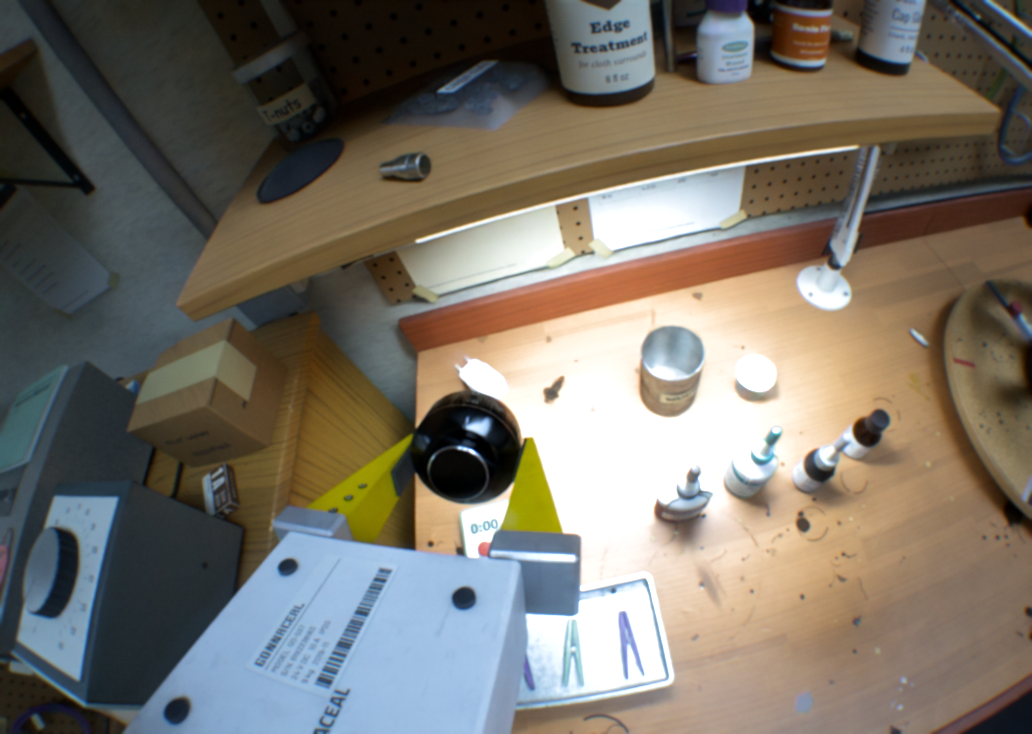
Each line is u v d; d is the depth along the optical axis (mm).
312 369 563
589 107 228
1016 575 261
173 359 432
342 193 247
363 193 238
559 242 561
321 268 234
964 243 509
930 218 509
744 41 189
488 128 243
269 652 80
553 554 114
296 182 272
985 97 317
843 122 172
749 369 508
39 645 201
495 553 118
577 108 231
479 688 73
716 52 197
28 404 410
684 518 425
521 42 351
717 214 534
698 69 213
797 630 342
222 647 79
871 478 397
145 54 304
